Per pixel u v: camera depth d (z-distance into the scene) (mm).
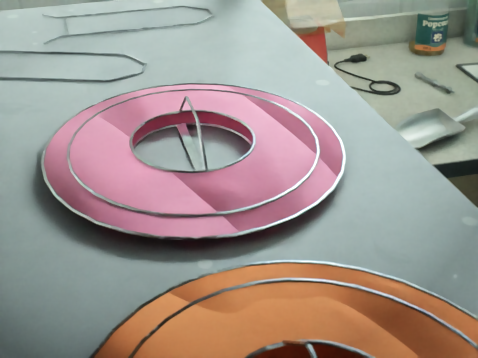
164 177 504
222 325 367
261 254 440
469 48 1801
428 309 377
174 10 908
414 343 352
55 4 1671
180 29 839
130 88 683
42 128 609
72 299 407
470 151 1315
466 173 1297
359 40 1826
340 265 415
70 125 594
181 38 810
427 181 512
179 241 455
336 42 1814
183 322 372
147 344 358
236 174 505
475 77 1623
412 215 473
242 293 391
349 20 1801
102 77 710
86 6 936
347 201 491
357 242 448
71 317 393
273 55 752
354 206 485
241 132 588
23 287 418
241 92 643
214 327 366
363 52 1798
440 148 1329
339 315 371
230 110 602
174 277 422
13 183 527
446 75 1646
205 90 647
